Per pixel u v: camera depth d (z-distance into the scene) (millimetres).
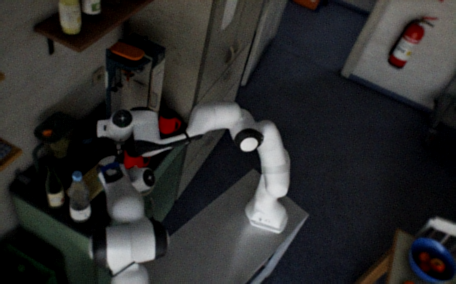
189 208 2933
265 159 1759
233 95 3012
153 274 1793
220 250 1933
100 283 2068
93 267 1920
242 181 2232
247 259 1930
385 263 2331
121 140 1605
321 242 2964
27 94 1620
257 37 3560
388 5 3787
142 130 1511
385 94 4333
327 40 4838
